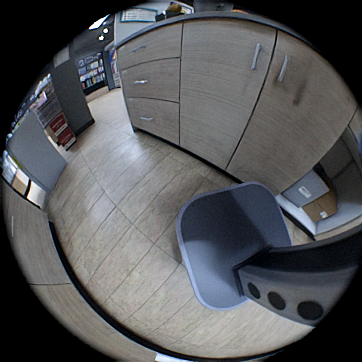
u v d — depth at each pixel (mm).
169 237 532
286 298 61
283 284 82
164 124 643
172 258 479
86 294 230
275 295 88
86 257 390
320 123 136
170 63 279
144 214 582
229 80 257
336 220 240
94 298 247
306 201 441
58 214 469
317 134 171
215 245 297
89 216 527
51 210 461
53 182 551
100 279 344
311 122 166
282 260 157
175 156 801
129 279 390
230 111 362
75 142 923
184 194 657
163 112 563
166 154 807
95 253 422
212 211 350
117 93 2213
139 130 968
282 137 296
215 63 219
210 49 171
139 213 581
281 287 83
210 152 610
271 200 380
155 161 769
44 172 405
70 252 364
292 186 469
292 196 510
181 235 309
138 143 865
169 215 591
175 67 293
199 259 275
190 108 454
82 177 666
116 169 720
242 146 454
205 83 313
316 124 153
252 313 275
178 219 332
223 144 515
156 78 377
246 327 206
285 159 345
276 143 331
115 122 1090
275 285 98
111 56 1338
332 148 283
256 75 186
